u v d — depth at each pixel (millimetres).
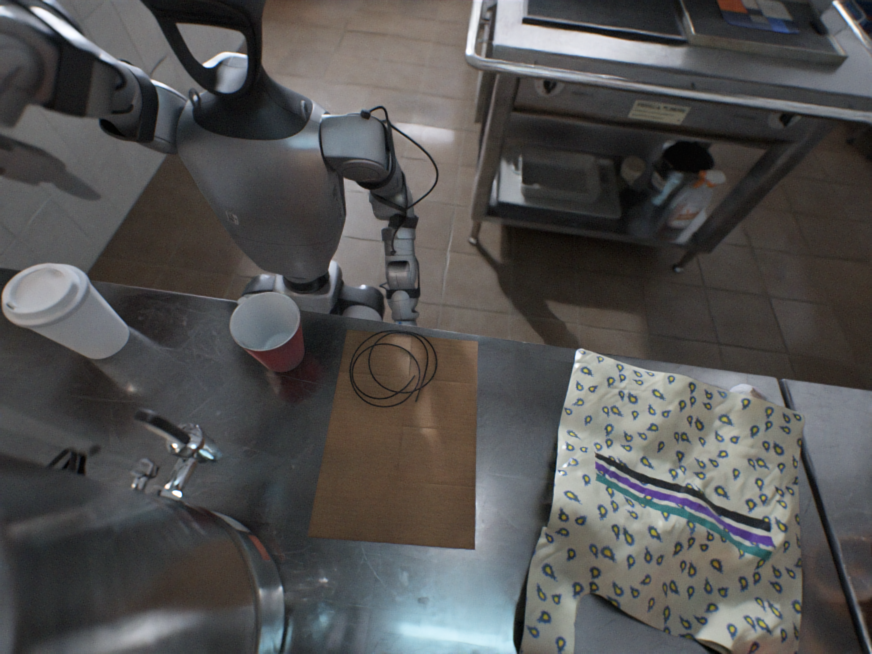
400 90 2515
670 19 1234
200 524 362
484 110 1885
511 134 2002
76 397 582
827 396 662
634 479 564
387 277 792
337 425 582
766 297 1915
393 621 480
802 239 2116
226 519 462
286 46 2664
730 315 1850
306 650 462
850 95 1124
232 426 577
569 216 1797
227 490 536
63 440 553
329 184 597
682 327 1801
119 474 537
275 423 583
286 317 606
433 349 648
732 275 1966
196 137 545
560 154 1902
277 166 556
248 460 556
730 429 608
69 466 526
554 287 1861
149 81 513
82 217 1672
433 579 503
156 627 229
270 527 519
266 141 540
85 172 1657
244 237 680
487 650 473
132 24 1783
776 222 2165
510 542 529
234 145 542
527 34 1157
